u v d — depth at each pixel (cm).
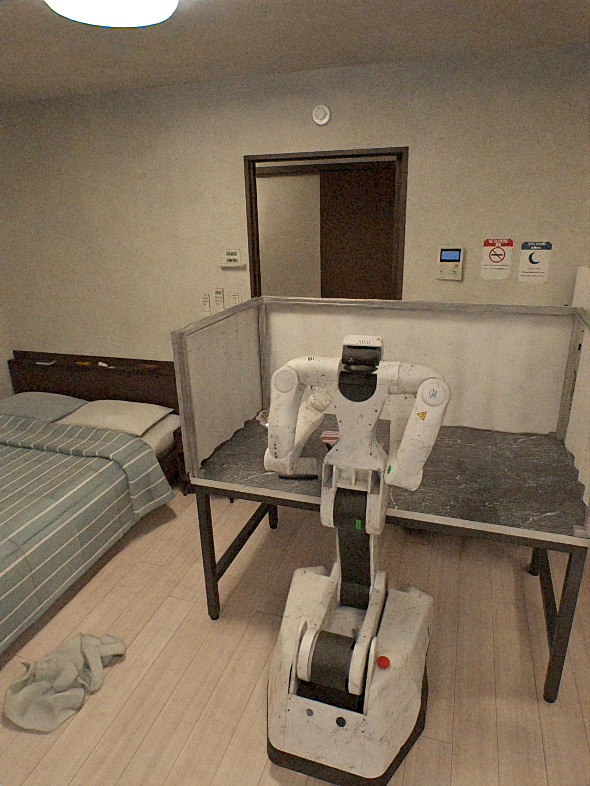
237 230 304.3
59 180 329.0
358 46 226.3
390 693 161.7
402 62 251.0
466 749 177.0
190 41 213.4
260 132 282.0
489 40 221.7
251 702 196.2
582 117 236.6
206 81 281.7
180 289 328.5
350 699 168.0
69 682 196.1
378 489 168.1
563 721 185.5
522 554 274.4
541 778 167.2
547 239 257.3
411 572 263.3
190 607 244.0
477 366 240.3
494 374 239.2
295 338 264.8
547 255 259.6
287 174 460.1
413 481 156.3
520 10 187.0
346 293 474.6
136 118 300.4
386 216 442.1
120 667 212.6
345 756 159.6
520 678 203.0
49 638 227.9
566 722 185.1
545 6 183.5
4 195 345.2
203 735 184.2
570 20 198.4
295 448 172.9
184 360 193.5
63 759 177.0
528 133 245.0
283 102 273.4
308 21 193.7
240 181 294.2
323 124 269.1
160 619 237.2
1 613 206.9
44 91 293.9
